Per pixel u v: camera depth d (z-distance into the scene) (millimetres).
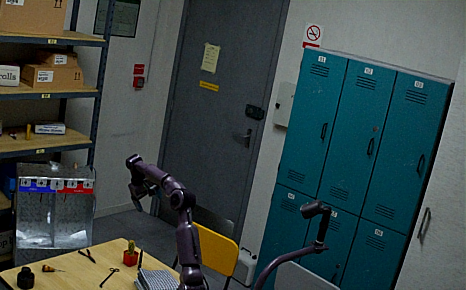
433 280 2568
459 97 2426
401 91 2601
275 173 3717
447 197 2500
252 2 3722
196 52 4090
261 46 3706
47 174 2777
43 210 2940
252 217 3874
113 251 2295
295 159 3032
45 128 3327
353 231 2832
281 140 3664
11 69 2894
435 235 2551
